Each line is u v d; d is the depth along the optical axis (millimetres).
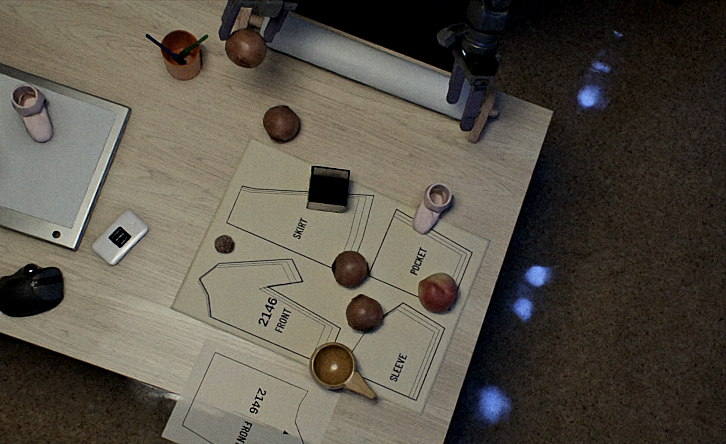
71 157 2048
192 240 2064
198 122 2112
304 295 2067
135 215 2047
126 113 2078
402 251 2107
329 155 2129
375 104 2161
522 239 3075
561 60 3198
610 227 3112
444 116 2173
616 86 3201
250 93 2136
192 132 2106
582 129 3162
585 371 3019
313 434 2017
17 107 1974
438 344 2078
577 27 3225
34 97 2057
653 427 3010
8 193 2021
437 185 2061
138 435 2847
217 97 2126
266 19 2068
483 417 2961
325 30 2090
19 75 2069
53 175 2037
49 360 2860
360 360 2055
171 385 2006
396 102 2167
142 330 2020
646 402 3021
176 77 2108
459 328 2090
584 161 3143
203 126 2111
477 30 1800
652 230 3125
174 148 2096
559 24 3220
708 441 3020
